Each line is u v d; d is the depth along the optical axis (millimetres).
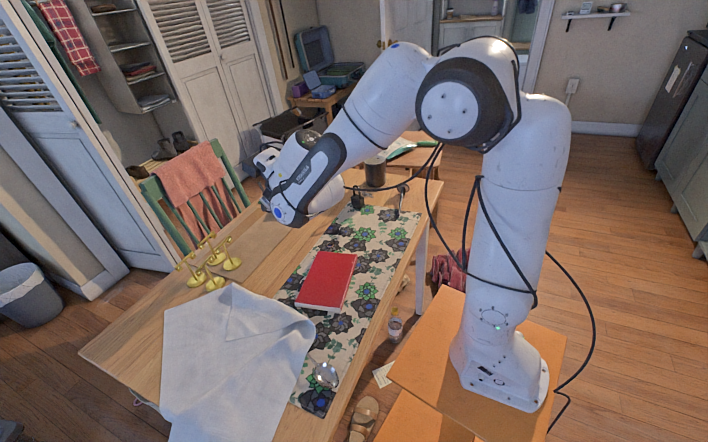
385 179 1129
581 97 2752
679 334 1346
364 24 3155
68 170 1582
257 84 2759
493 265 495
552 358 763
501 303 481
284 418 562
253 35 2619
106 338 738
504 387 699
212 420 564
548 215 459
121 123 2521
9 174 1448
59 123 1382
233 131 2616
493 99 352
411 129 3131
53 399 1397
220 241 977
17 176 1474
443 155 2830
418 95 384
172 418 585
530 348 707
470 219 2087
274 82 2876
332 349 657
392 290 765
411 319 1535
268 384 611
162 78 2363
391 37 2355
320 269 822
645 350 1307
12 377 1503
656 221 1898
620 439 1081
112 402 1360
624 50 2457
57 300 1784
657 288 1534
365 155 539
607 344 1343
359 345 659
